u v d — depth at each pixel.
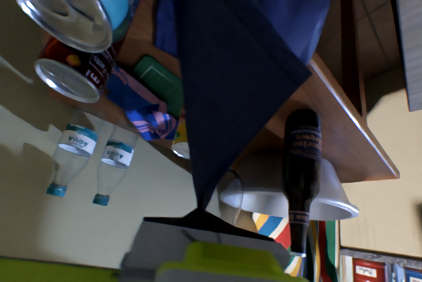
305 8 0.160
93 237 0.480
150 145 0.606
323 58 1.032
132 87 0.316
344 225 0.959
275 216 0.734
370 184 0.932
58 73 0.175
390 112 0.967
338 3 0.796
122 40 0.211
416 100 0.305
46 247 0.425
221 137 0.139
